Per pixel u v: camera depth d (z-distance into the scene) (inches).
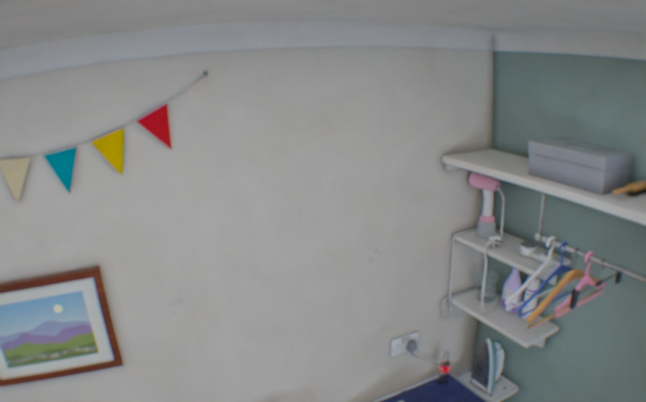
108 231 56.61
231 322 67.44
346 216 71.58
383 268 77.15
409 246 78.45
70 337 56.39
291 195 66.78
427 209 78.24
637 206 47.88
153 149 56.83
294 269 69.88
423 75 71.58
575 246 67.83
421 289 82.16
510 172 64.61
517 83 73.28
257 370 71.42
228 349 68.28
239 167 62.45
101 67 51.39
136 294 60.15
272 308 69.87
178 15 41.99
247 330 68.92
